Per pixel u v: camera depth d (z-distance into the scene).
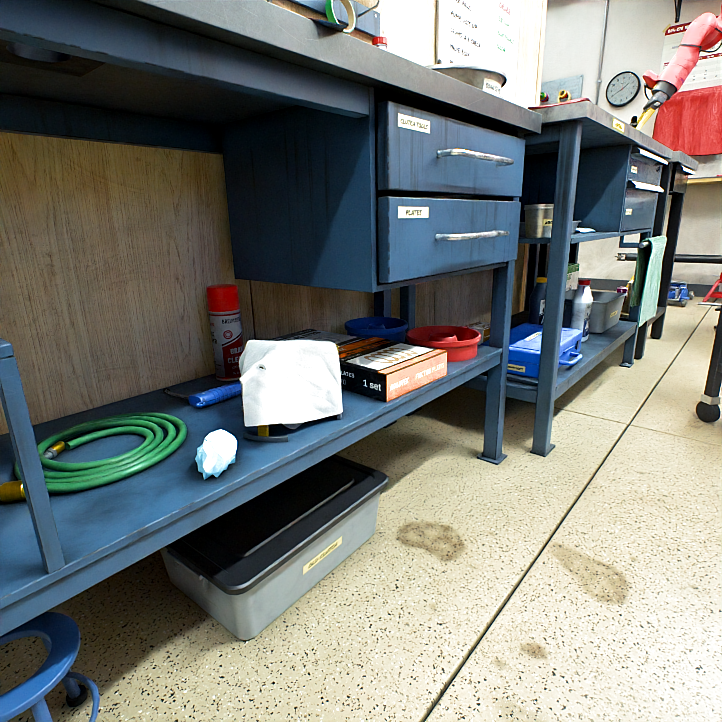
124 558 0.515
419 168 0.772
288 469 0.688
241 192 0.928
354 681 0.689
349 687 0.680
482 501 1.120
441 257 0.870
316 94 0.612
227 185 0.952
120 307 0.900
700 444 1.371
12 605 0.438
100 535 0.509
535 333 1.564
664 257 2.427
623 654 0.721
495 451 1.289
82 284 0.843
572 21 3.944
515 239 1.108
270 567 0.732
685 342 2.476
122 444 0.721
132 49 0.437
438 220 0.841
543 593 0.842
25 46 0.537
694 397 1.723
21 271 0.771
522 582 0.869
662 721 0.625
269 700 0.664
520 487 1.174
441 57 1.526
